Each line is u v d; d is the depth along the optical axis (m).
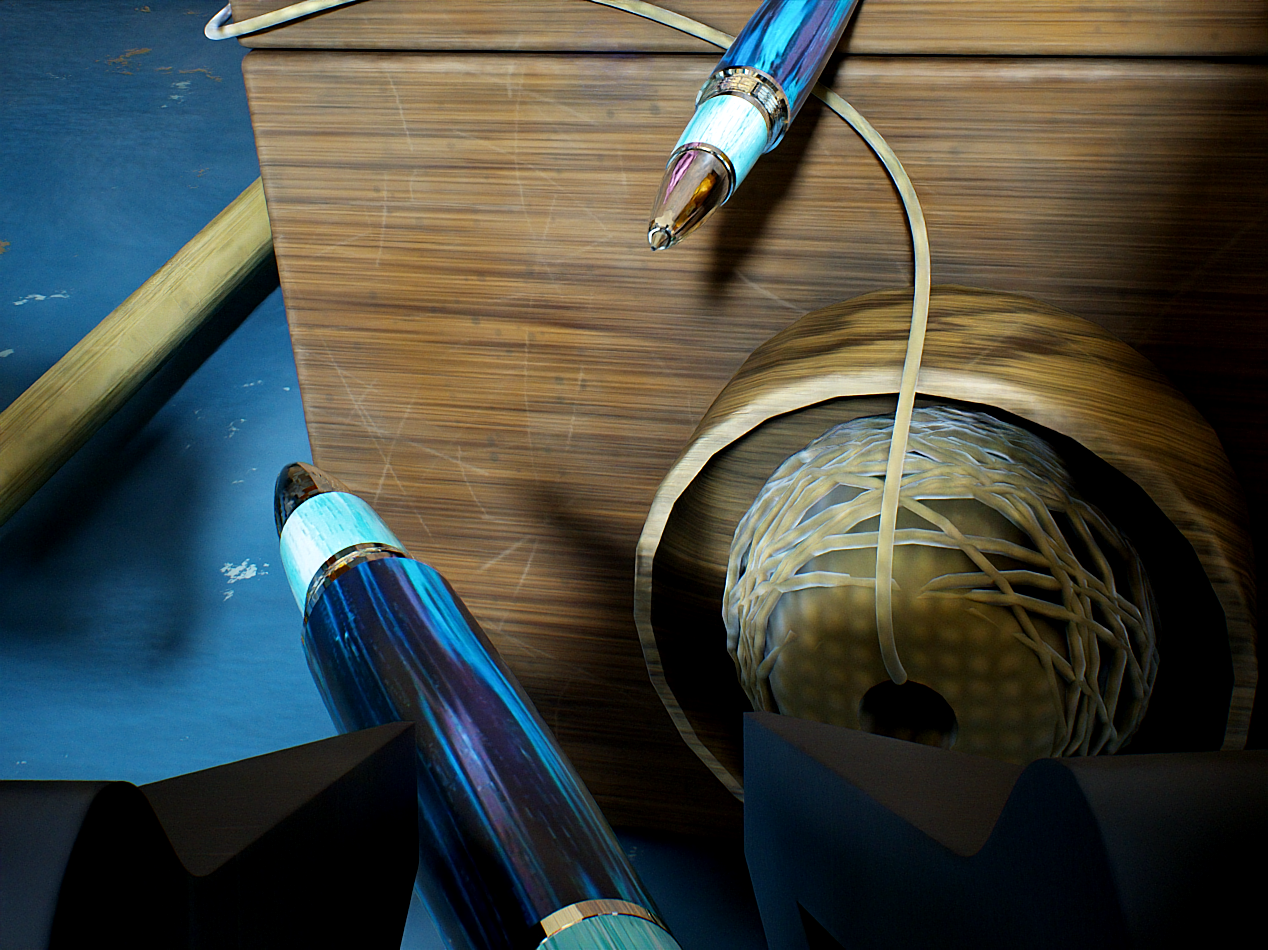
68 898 0.080
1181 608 0.426
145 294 0.711
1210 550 0.375
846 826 0.121
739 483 0.445
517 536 0.486
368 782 0.134
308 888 0.118
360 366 0.480
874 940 0.115
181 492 0.691
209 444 0.718
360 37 0.445
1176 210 0.406
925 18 0.406
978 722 0.379
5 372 0.784
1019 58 0.407
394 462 0.488
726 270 0.441
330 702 0.183
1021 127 0.409
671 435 0.462
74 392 0.660
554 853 0.144
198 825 0.111
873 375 0.382
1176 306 0.414
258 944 0.107
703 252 0.441
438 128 0.448
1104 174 0.408
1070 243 0.416
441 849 0.151
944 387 0.378
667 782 0.503
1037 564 0.378
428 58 0.444
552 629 0.494
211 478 0.697
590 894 0.139
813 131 0.422
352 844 0.130
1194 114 0.397
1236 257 0.407
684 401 0.458
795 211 0.431
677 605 0.431
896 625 0.377
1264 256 0.405
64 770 0.566
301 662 0.599
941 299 0.406
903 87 0.413
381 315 0.472
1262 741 0.449
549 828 0.147
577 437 0.470
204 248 0.743
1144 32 0.394
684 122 0.430
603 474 0.472
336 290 0.473
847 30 0.411
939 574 0.377
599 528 0.478
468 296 0.463
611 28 0.426
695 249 0.441
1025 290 0.423
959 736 0.380
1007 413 0.422
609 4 0.422
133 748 0.572
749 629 0.398
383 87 0.448
